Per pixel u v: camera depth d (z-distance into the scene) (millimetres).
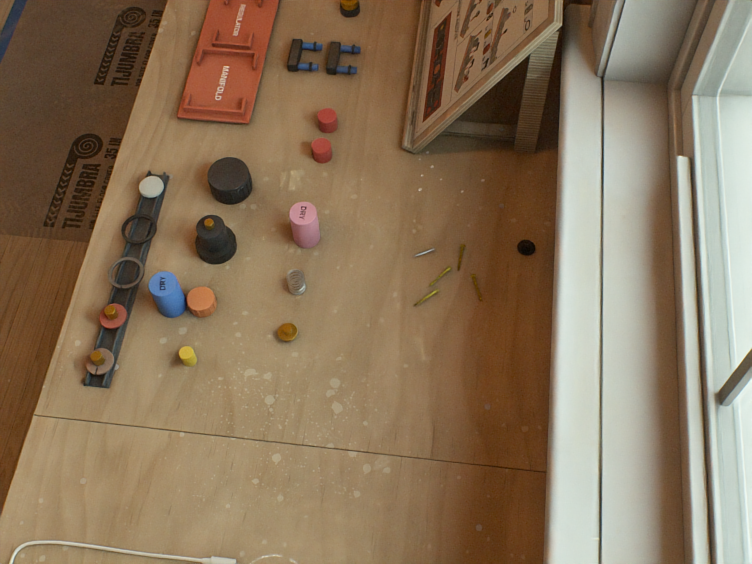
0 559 1064
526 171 1315
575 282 982
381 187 1307
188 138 1359
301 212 1218
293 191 1308
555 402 918
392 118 1368
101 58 2594
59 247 2290
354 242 1263
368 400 1149
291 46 1423
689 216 953
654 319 959
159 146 1353
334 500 1088
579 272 988
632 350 942
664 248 1000
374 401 1148
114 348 1182
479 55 1229
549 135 1345
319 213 1288
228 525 1077
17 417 2071
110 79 2555
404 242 1261
